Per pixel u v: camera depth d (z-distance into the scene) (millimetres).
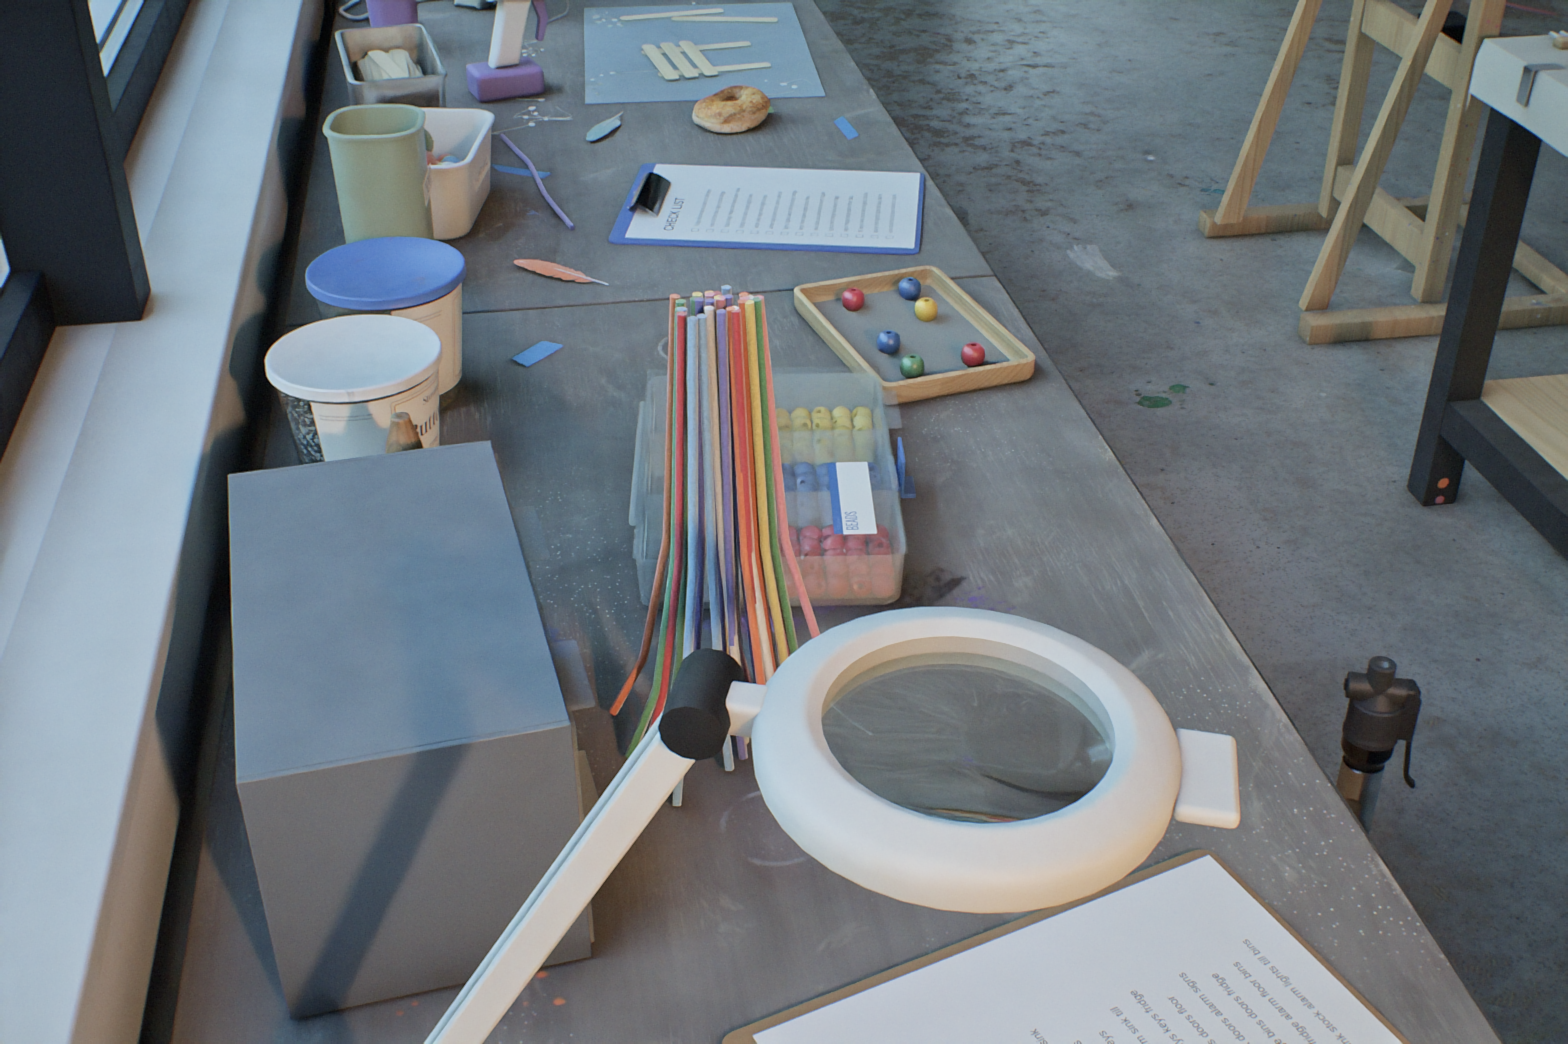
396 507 1034
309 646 916
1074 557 1298
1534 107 2444
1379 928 979
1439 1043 909
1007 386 1528
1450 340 2770
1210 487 2958
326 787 841
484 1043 905
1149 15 5329
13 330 1279
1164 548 1309
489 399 1501
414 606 948
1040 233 3884
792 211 1852
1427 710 2447
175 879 1088
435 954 917
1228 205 3795
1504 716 2437
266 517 1024
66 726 971
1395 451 3067
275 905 869
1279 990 933
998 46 5052
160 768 1076
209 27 2089
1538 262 3669
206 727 1230
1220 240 3858
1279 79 3659
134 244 1406
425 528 1015
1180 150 4336
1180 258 3772
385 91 1888
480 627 932
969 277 1728
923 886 535
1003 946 959
